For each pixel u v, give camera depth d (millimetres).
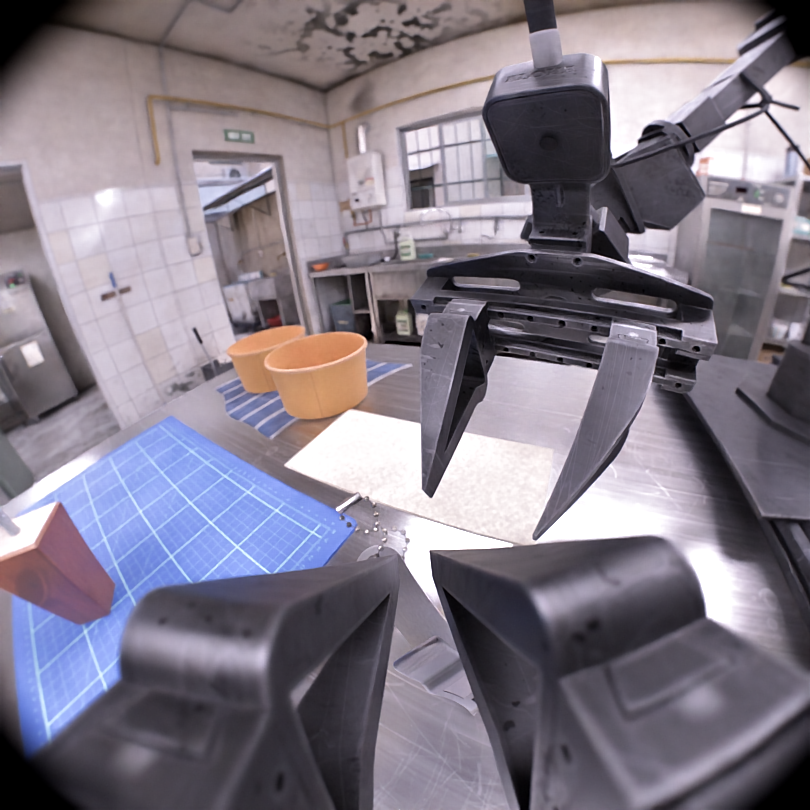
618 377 91
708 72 1014
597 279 120
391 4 1208
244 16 1064
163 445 369
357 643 57
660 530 196
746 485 172
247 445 361
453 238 2650
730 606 128
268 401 462
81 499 267
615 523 213
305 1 1069
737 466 190
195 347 2045
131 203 1352
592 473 90
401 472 297
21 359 2187
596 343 150
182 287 1847
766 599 120
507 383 443
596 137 79
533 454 299
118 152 1159
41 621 131
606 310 116
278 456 337
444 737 108
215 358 2220
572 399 387
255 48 1408
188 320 1950
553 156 96
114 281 1391
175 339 1887
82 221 1129
